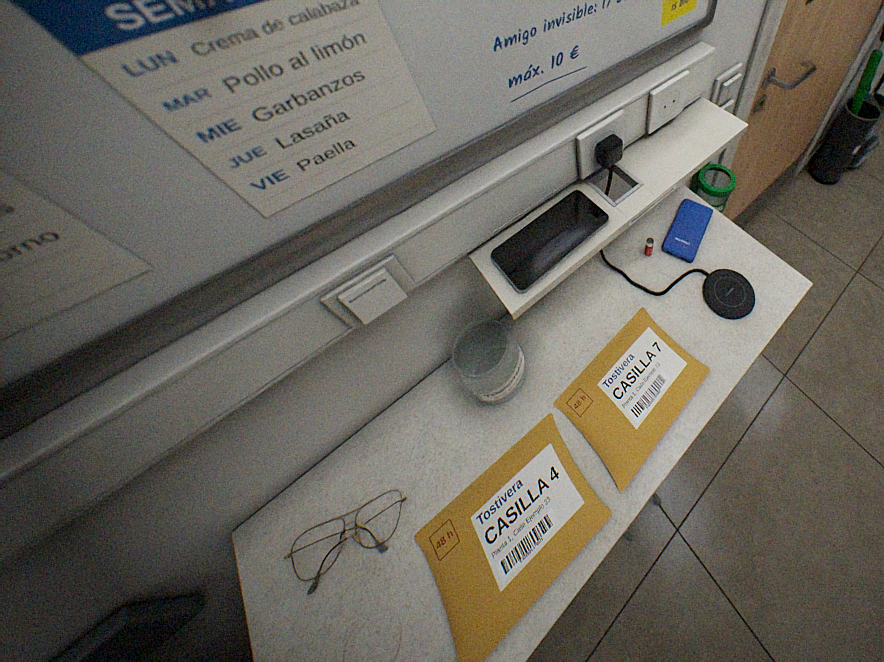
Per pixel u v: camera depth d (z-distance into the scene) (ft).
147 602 1.575
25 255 0.776
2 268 0.764
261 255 1.091
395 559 1.652
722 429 4.392
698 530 3.831
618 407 1.992
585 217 1.774
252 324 1.133
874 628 3.414
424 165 1.321
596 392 2.047
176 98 0.804
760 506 3.953
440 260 1.537
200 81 0.816
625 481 1.816
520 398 2.057
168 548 1.515
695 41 2.180
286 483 1.798
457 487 1.812
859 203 6.544
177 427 1.140
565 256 1.646
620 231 1.802
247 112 0.900
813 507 3.950
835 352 4.951
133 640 1.550
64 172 0.754
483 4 1.157
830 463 4.191
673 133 2.197
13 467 0.909
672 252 2.601
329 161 1.091
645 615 3.458
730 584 3.587
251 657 2.508
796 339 5.056
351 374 1.701
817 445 4.298
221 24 0.791
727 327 2.311
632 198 1.885
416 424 1.977
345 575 1.620
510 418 1.996
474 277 1.943
